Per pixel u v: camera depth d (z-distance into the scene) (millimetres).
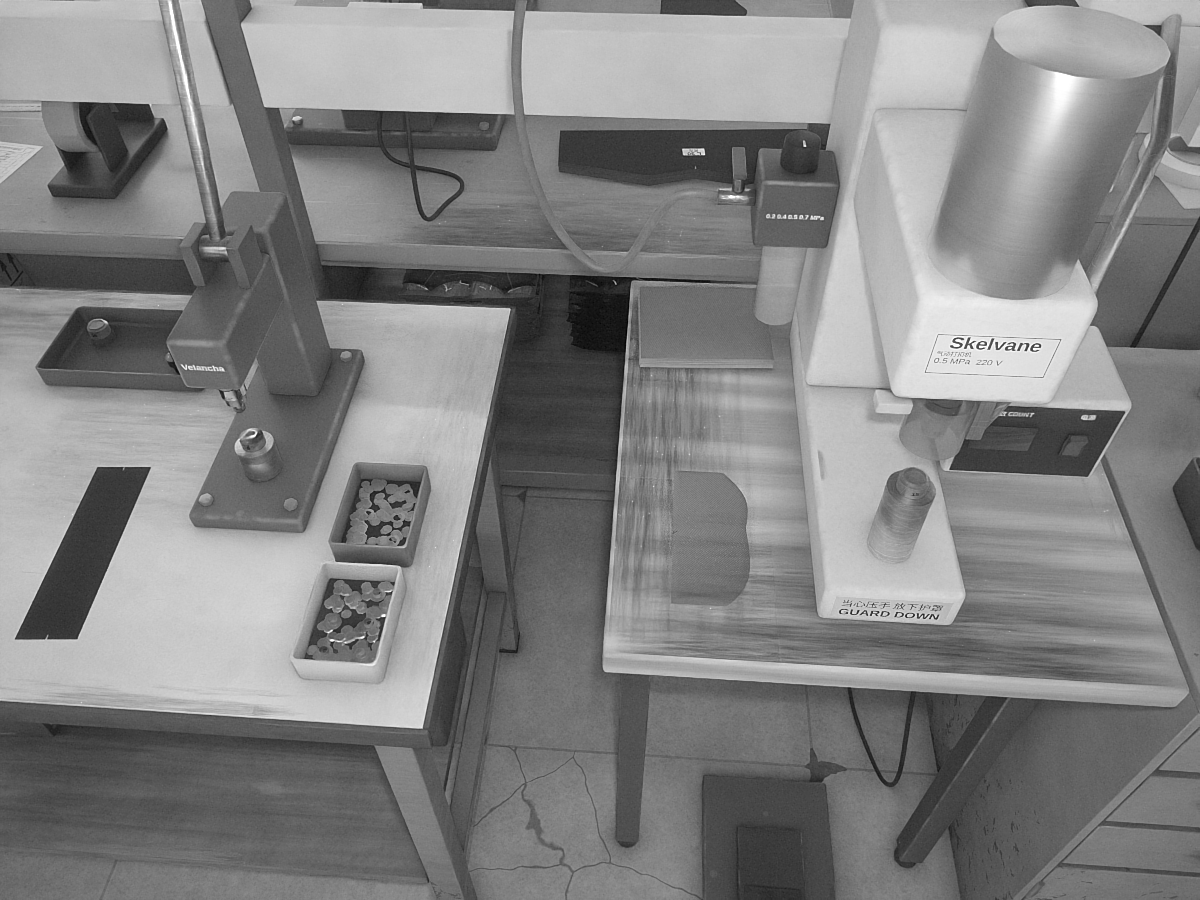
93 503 1004
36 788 1340
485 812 1532
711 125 1535
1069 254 556
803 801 1510
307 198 1400
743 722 1634
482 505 1413
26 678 865
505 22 1035
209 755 1371
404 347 1171
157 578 939
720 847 1462
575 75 1056
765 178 836
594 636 1753
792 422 1008
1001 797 1298
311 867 1263
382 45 1047
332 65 1069
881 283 684
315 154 1484
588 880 1459
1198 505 964
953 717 1509
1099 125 490
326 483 1022
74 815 1313
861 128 761
